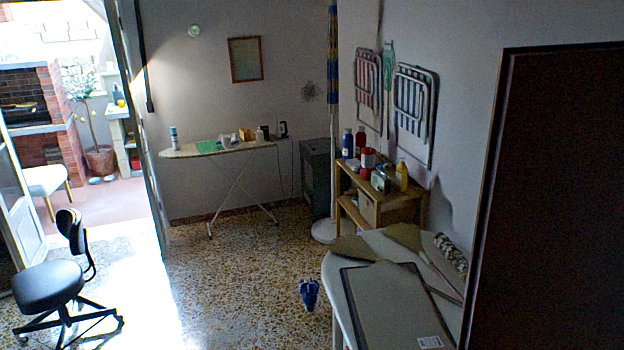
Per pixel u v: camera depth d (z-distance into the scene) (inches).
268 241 165.58
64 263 123.19
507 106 43.13
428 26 109.50
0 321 132.09
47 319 132.11
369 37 141.53
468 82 98.59
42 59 188.28
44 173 182.83
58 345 115.53
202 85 158.67
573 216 50.13
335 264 103.97
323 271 101.65
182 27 148.78
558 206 49.25
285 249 160.44
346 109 171.12
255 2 152.69
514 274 52.87
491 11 88.02
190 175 171.27
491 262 51.59
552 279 54.01
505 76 42.89
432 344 80.34
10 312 135.50
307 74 169.15
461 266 96.10
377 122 146.77
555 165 46.82
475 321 55.51
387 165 134.49
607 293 56.29
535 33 78.64
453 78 103.53
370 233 115.42
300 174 186.24
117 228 177.91
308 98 173.30
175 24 147.74
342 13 158.75
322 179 169.87
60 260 124.75
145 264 155.36
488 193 48.31
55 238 173.08
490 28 89.11
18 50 186.34
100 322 130.13
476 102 97.18
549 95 43.18
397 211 124.24
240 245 163.87
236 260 155.48
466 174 105.17
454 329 84.17
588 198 49.28
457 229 112.80
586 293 55.81
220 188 177.47
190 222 179.03
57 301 112.12
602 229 51.52
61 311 122.28
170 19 146.65
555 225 50.38
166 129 161.14
